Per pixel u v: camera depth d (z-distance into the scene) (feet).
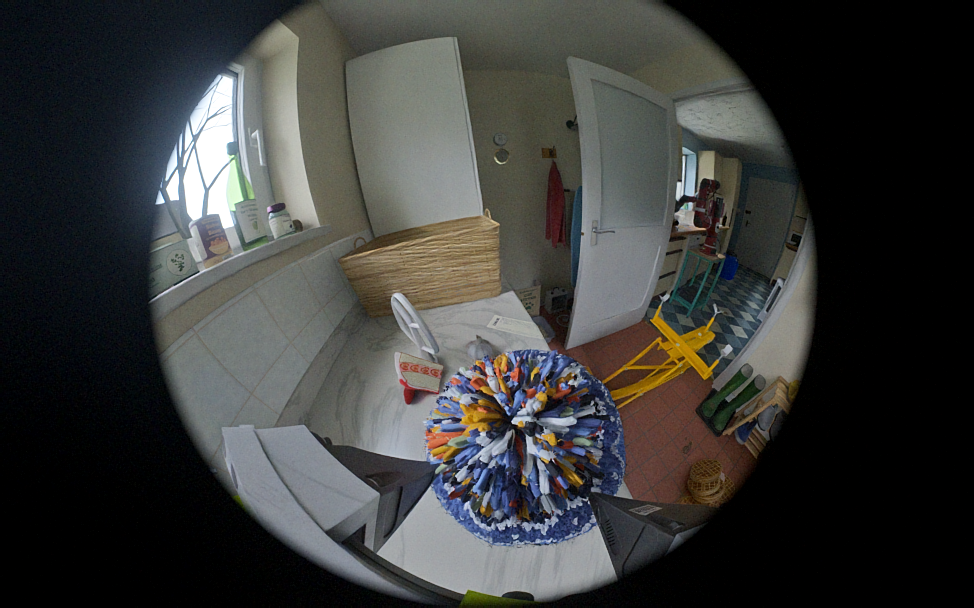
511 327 1.467
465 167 2.317
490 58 2.270
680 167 3.487
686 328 3.511
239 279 0.505
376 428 0.732
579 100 1.727
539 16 0.985
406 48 1.192
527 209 4.681
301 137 0.915
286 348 0.777
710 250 2.957
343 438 0.632
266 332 0.644
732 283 4.171
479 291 1.857
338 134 1.505
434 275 1.685
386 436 0.695
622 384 2.949
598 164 2.254
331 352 1.211
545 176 4.303
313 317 1.134
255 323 0.574
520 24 1.228
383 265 1.547
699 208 2.880
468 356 1.243
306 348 0.968
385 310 1.939
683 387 2.179
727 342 2.318
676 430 1.531
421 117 1.853
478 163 3.941
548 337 4.463
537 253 5.354
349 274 1.509
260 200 0.859
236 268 0.460
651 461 1.317
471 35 1.519
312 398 0.819
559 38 1.464
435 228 2.599
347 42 0.901
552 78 2.896
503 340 1.347
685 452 1.082
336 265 1.582
